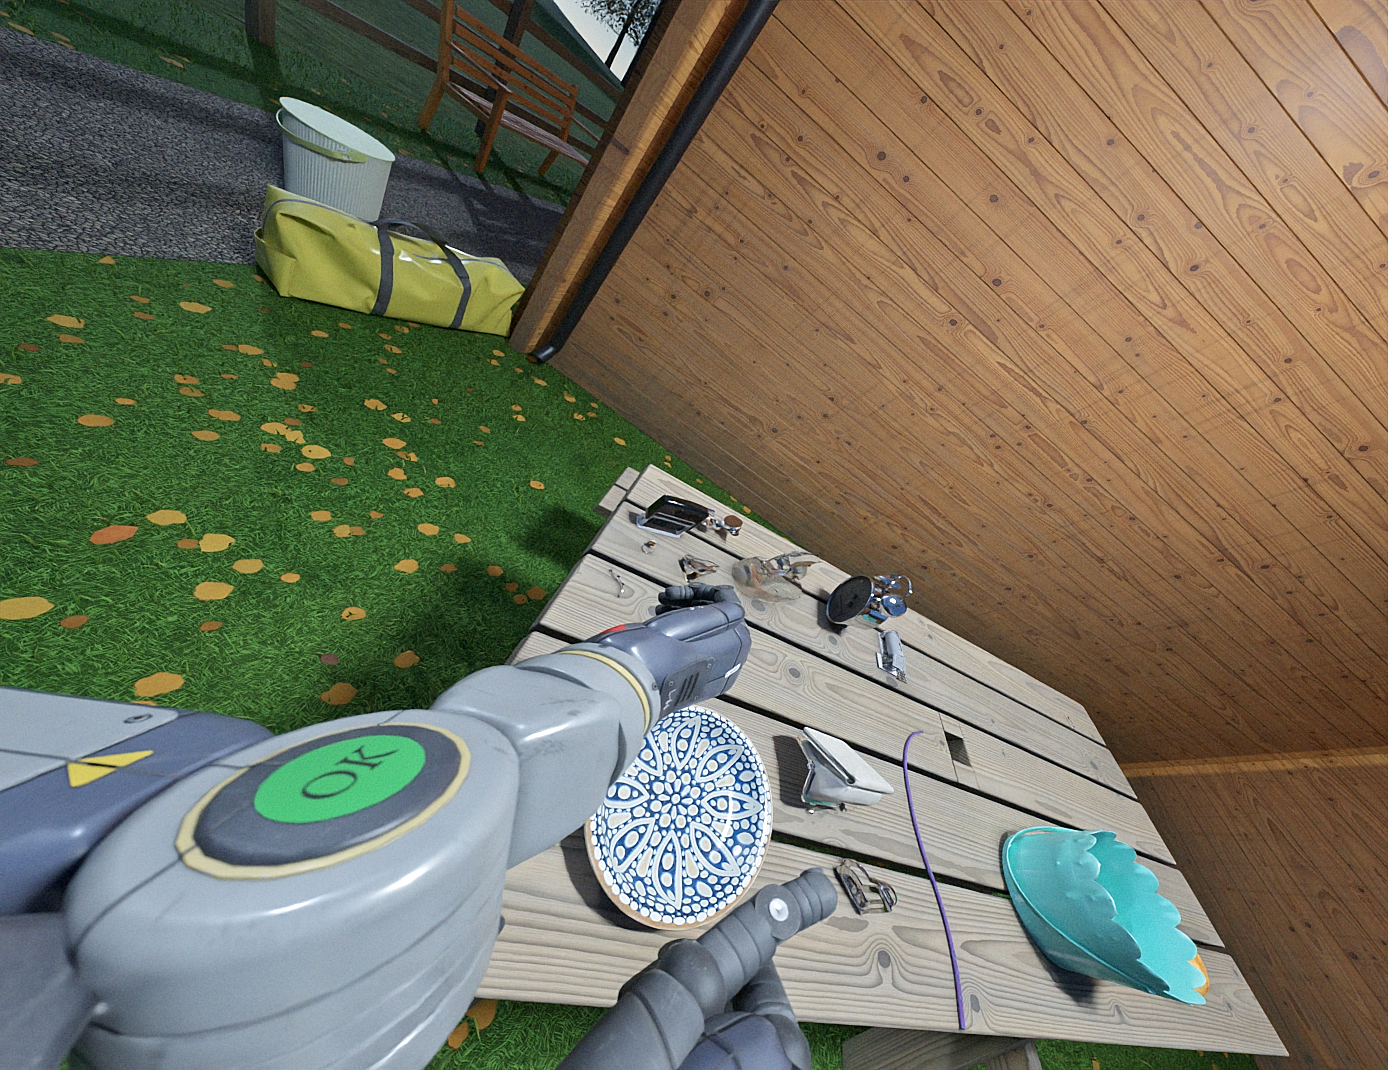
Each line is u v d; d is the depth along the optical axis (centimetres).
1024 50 109.8
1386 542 155.9
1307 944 185.8
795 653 65.2
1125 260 128.9
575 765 12.9
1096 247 128.9
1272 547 168.0
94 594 75.2
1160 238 123.9
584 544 147.5
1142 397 149.2
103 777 8.8
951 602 231.5
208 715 11.2
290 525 99.7
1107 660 226.3
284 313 138.3
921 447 182.6
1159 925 57.1
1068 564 197.6
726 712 50.8
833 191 138.0
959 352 156.4
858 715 64.2
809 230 146.2
